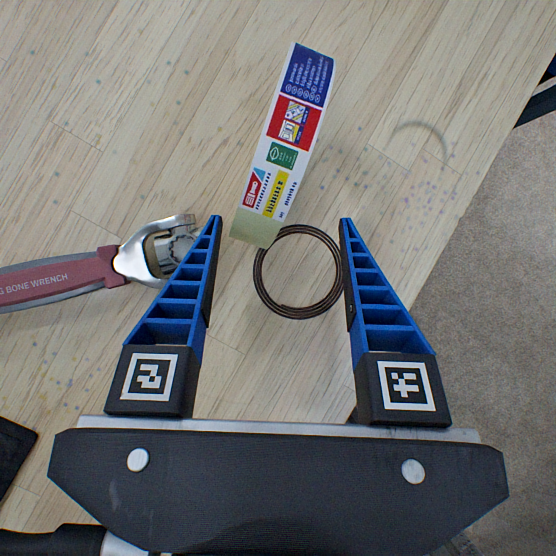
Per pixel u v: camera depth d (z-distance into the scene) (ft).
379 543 0.268
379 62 0.899
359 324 0.409
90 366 0.857
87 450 0.311
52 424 0.855
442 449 0.307
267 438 0.312
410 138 0.923
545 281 3.815
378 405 0.350
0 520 0.855
